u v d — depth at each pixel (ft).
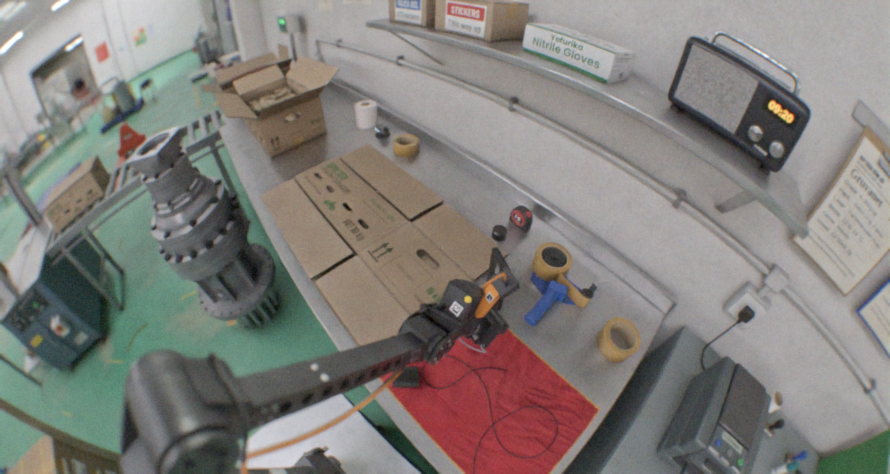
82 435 2.683
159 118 12.200
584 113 2.437
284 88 4.619
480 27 2.020
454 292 1.721
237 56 10.027
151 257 5.961
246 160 3.922
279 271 6.040
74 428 2.669
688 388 2.060
